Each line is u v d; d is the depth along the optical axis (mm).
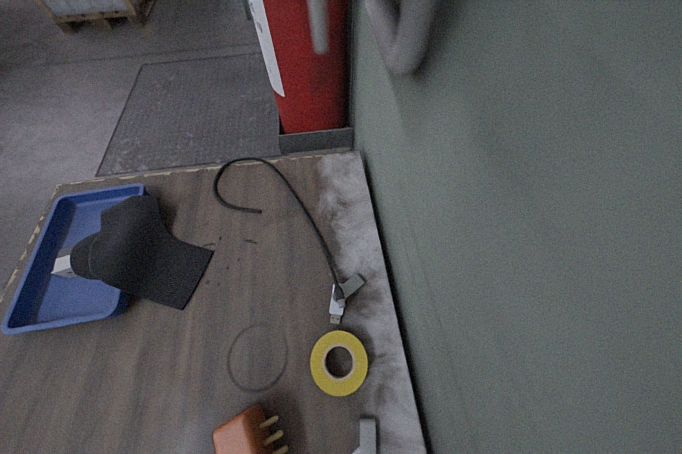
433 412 244
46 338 307
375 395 269
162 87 2025
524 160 99
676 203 57
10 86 2102
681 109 55
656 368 65
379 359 284
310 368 282
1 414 272
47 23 2603
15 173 1644
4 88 2092
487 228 127
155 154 1681
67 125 1847
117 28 2503
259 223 372
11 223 1462
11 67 2237
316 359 270
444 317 192
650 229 63
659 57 57
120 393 277
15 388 283
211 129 1775
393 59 163
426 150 189
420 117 192
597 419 82
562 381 94
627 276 69
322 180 405
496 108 111
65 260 323
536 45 88
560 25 79
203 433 258
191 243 360
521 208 103
